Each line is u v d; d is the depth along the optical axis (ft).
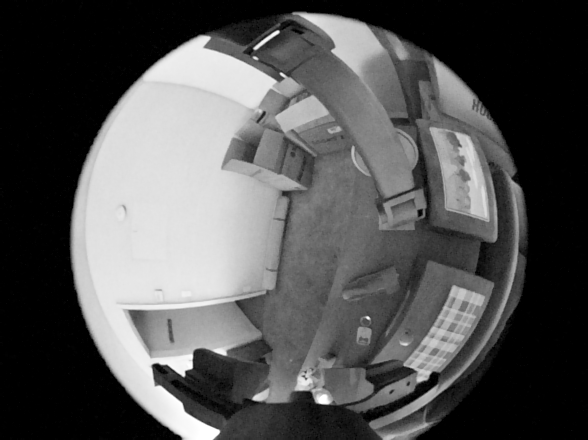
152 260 2.244
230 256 4.428
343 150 3.653
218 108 2.356
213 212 3.640
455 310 0.256
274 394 5.903
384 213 0.549
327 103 0.250
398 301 0.764
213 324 5.827
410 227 0.729
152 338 2.343
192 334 4.343
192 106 1.655
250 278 5.278
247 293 5.282
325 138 3.196
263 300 6.189
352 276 1.049
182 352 2.864
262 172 3.477
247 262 5.034
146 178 1.626
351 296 0.866
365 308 0.939
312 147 4.053
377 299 0.883
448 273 0.337
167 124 1.388
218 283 4.196
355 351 0.917
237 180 3.968
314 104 1.849
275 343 5.564
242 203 4.351
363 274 0.986
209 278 3.900
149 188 1.809
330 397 0.688
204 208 3.378
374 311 0.883
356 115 0.256
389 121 0.232
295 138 3.412
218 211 3.763
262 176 3.837
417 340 0.374
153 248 2.254
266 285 5.226
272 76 0.190
